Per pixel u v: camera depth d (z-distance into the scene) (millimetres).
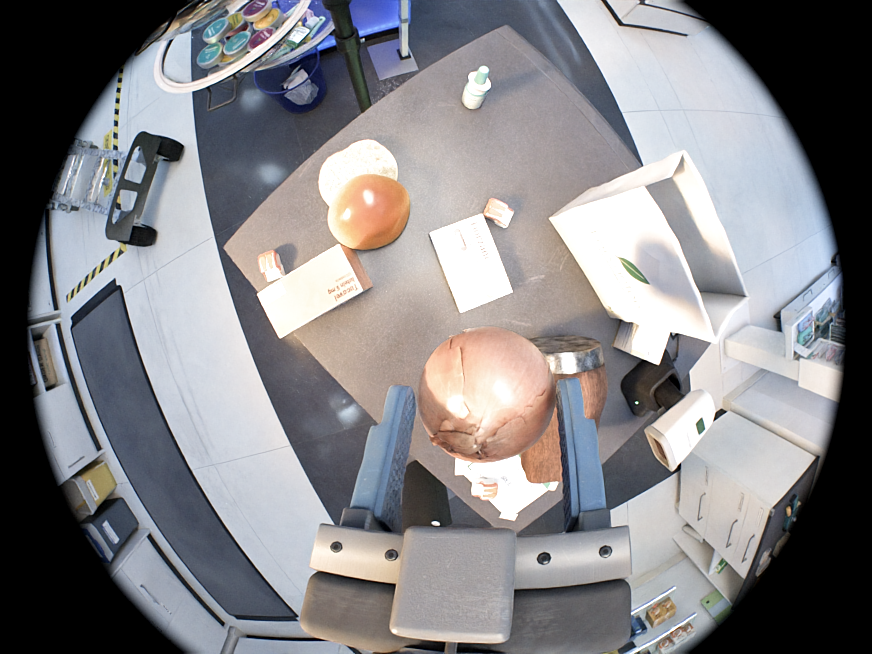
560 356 428
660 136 1471
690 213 333
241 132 1355
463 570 84
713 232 310
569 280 534
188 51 1222
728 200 1543
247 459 1582
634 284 406
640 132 1464
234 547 1655
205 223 1408
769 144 1501
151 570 1393
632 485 1746
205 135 1337
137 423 1511
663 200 367
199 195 1384
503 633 68
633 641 1383
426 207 506
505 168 504
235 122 1343
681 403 426
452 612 75
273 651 1600
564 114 495
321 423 1575
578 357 425
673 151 1487
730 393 1703
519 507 587
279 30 469
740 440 1369
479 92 435
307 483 1616
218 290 1458
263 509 1628
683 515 1669
